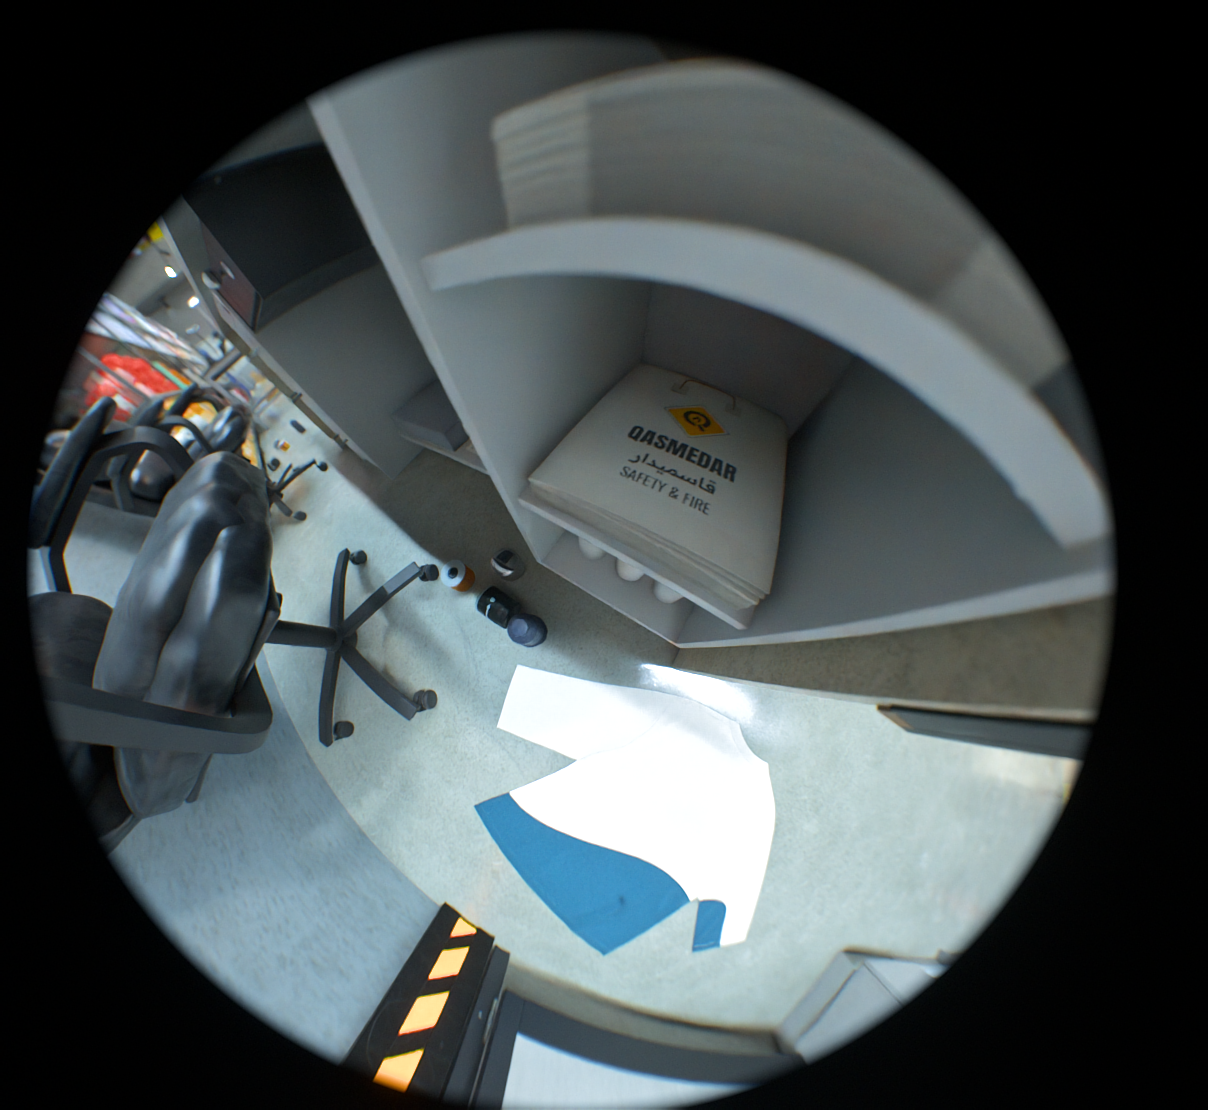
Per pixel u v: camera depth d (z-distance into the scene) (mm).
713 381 325
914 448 76
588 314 191
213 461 134
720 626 292
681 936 228
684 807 365
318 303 250
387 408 586
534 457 283
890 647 85
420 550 631
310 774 372
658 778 397
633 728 441
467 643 530
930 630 63
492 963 191
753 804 344
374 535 669
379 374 496
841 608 113
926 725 55
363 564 633
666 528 220
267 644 552
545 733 447
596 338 230
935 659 55
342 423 489
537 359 185
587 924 262
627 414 287
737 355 262
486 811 385
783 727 403
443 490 705
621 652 504
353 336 367
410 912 230
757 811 336
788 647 187
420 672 509
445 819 377
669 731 432
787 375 238
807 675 146
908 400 79
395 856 328
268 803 227
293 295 141
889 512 93
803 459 244
